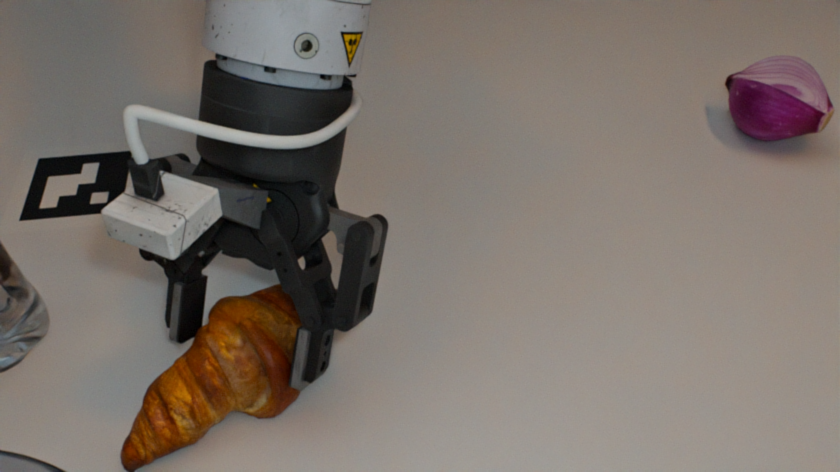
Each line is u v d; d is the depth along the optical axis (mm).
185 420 432
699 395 476
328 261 439
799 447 452
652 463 444
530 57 736
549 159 632
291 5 357
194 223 341
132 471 436
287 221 411
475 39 758
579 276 543
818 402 473
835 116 674
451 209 590
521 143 646
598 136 653
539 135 654
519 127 661
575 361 493
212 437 455
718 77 714
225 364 436
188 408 432
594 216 586
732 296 531
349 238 399
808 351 499
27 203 592
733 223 581
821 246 565
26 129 656
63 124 661
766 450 450
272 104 373
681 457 447
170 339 460
